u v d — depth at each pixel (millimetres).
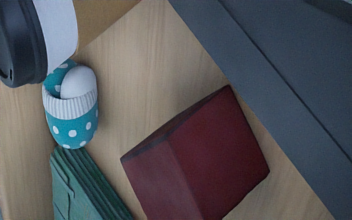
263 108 208
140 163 339
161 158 313
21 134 559
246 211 363
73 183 540
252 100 212
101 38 434
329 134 184
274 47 194
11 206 614
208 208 302
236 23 206
